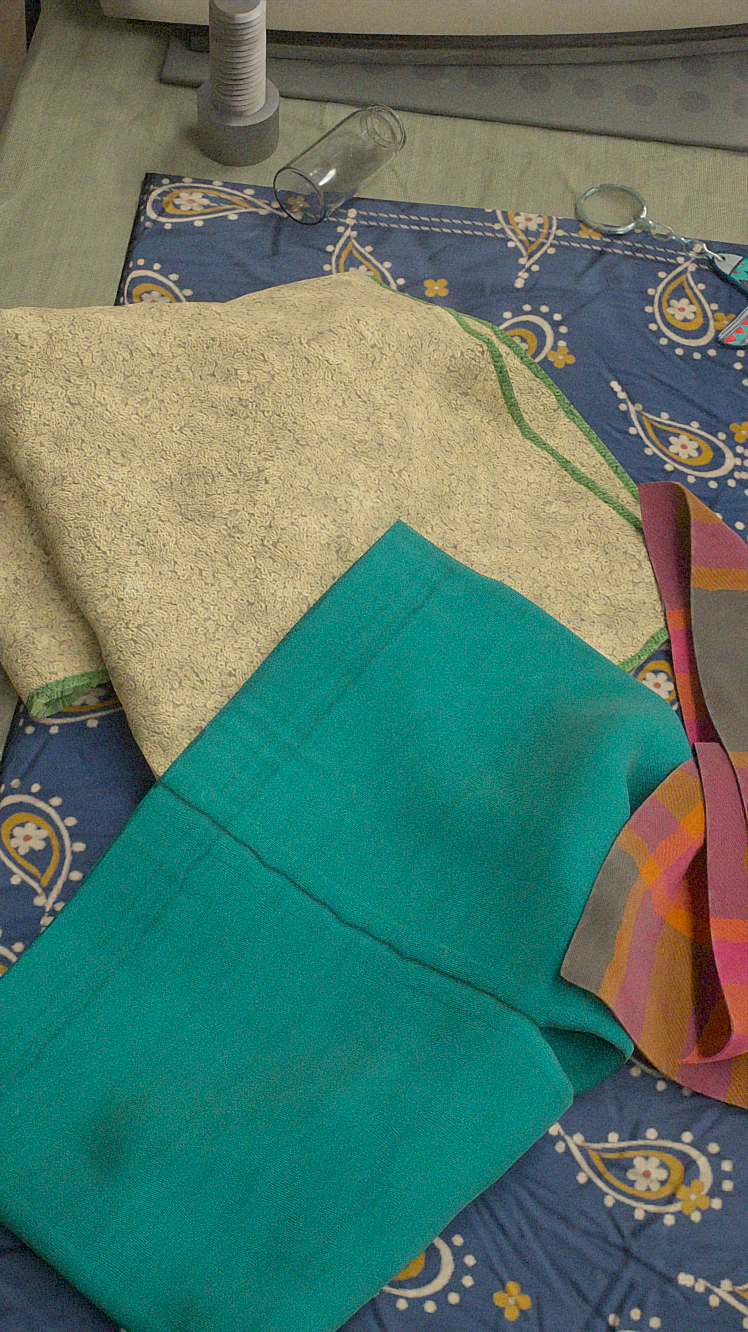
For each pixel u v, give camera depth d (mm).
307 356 670
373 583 648
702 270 766
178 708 630
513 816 608
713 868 610
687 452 718
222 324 674
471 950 590
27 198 775
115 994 594
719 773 625
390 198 782
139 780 638
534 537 683
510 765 626
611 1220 568
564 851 593
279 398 664
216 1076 579
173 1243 548
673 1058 589
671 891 615
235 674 639
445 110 805
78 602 640
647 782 627
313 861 610
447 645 649
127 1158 558
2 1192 558
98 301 748
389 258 763
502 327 746
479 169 793
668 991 601
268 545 647
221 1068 581
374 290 736
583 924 582
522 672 649
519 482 695
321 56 813
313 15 801
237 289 751
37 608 651
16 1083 578
